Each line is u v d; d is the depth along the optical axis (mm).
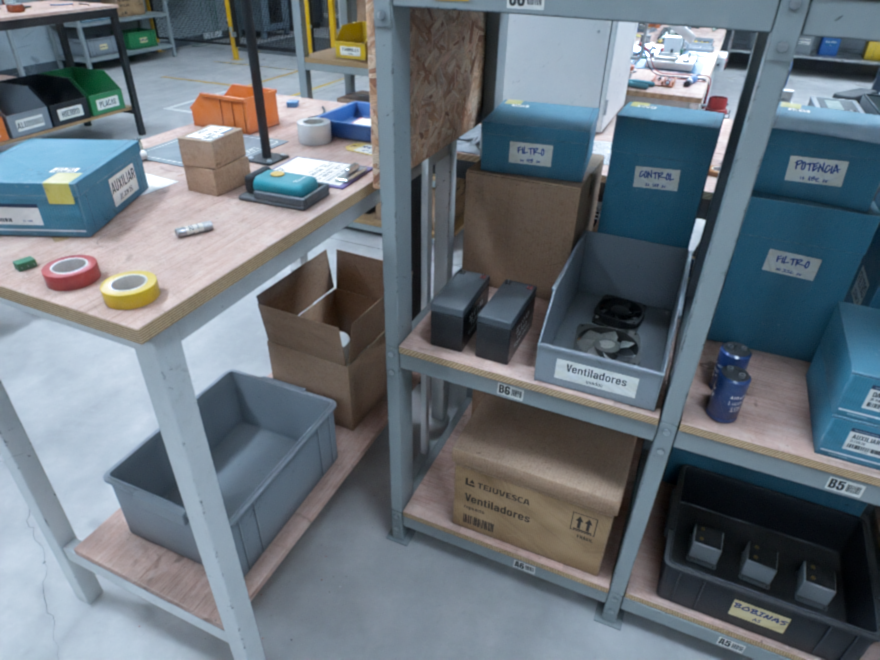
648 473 1078
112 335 752
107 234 862
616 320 1202
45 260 793
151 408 1899
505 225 1272
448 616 1339
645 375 987
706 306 881
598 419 1065
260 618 1326
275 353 1500
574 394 1053
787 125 1015
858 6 644
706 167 1146
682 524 1405
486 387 1135
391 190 1003
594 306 1291
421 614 1342
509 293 1154
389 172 987
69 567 1267
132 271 732
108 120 4710
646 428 1032
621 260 1270
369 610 1348
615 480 1200
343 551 1475
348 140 1267
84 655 1248
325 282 1668
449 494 1477
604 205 1270
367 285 1660
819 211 1007
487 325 1092
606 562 1324
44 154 905
